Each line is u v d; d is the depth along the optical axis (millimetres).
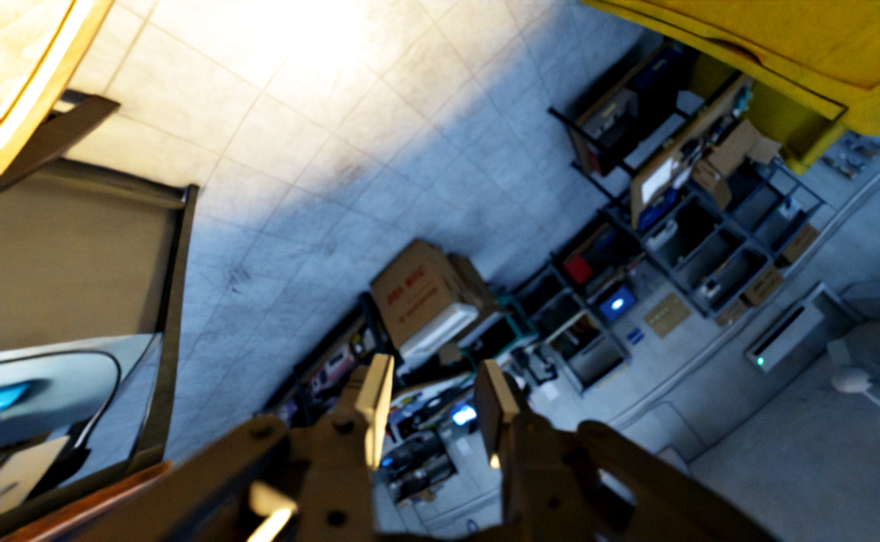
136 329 480
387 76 994
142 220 619
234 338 1416
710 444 2522
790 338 2332
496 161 1712
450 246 2101
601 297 3561
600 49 1490
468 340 3097
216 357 1417
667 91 1677
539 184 2187
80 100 534
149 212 647
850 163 2539
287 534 3621
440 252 1964
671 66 1592
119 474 351
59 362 433
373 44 880
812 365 2272
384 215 1502
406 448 3565
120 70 532
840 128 1173
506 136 1603
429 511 3602
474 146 1521
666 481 52
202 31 565
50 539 315
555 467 52
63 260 472
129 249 557
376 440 68
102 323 452
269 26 654
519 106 1489
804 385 2143
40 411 485
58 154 425
